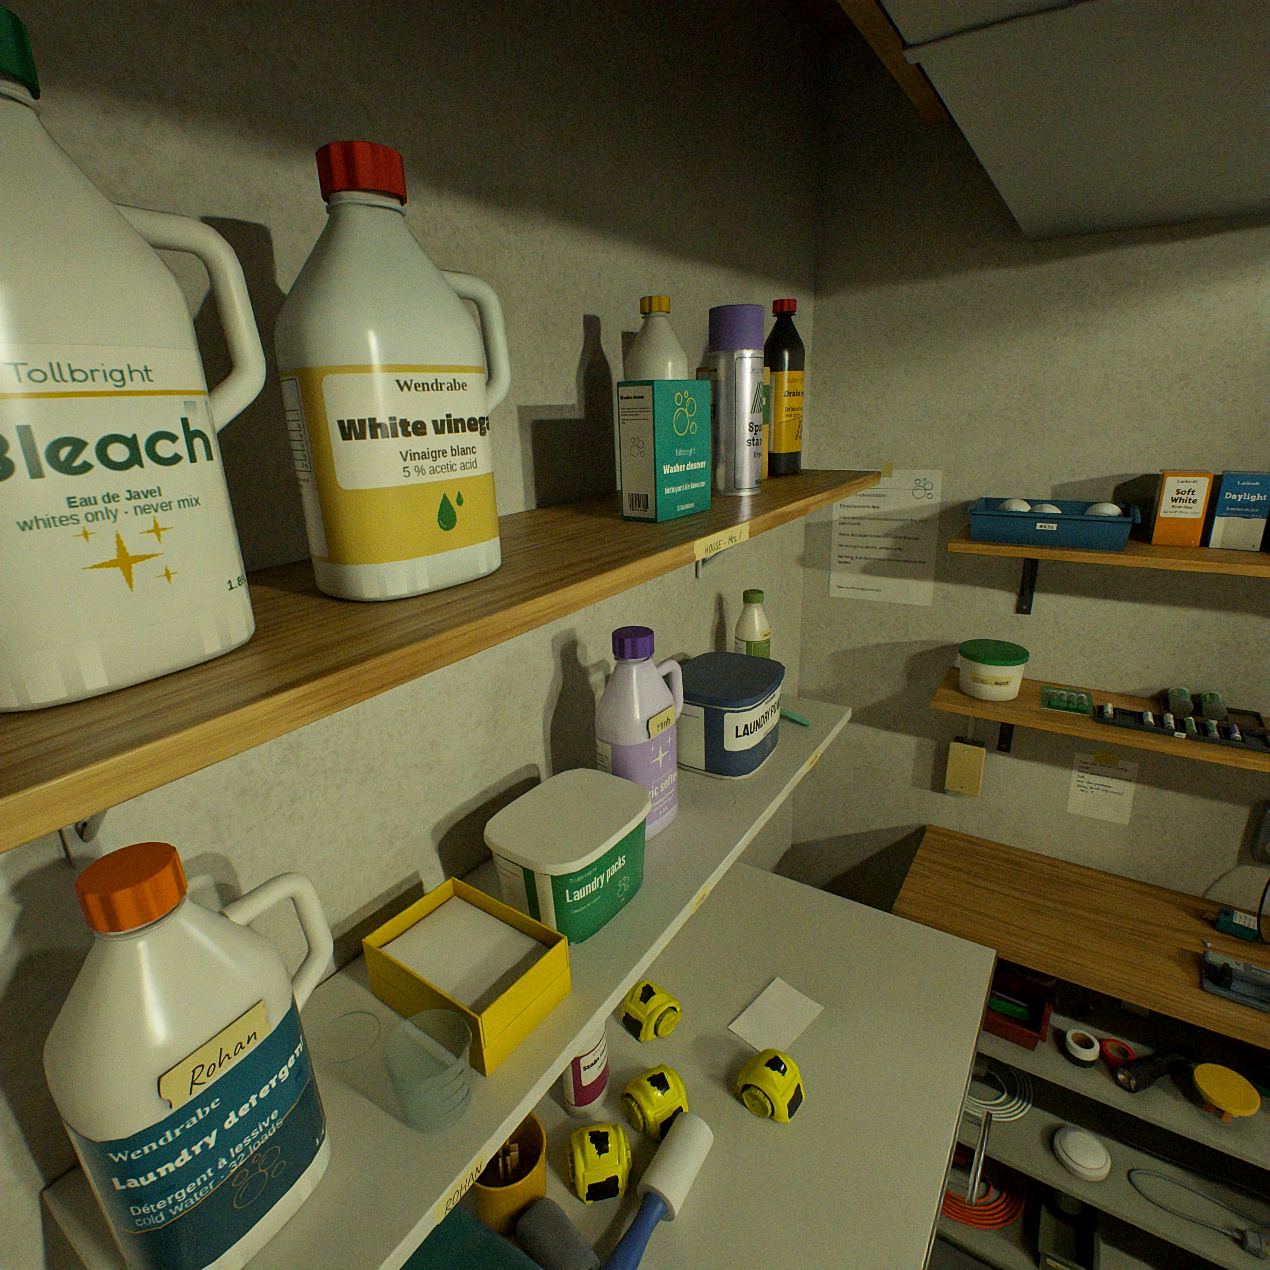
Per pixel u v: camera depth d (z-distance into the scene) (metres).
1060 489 1.263
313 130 0.528
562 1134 0.891
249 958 0.415
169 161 0.452
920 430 1.366
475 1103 0.526
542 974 0.585
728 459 0.820
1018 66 0.527
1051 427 1.244
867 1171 0.831
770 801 0.909
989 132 0.665
